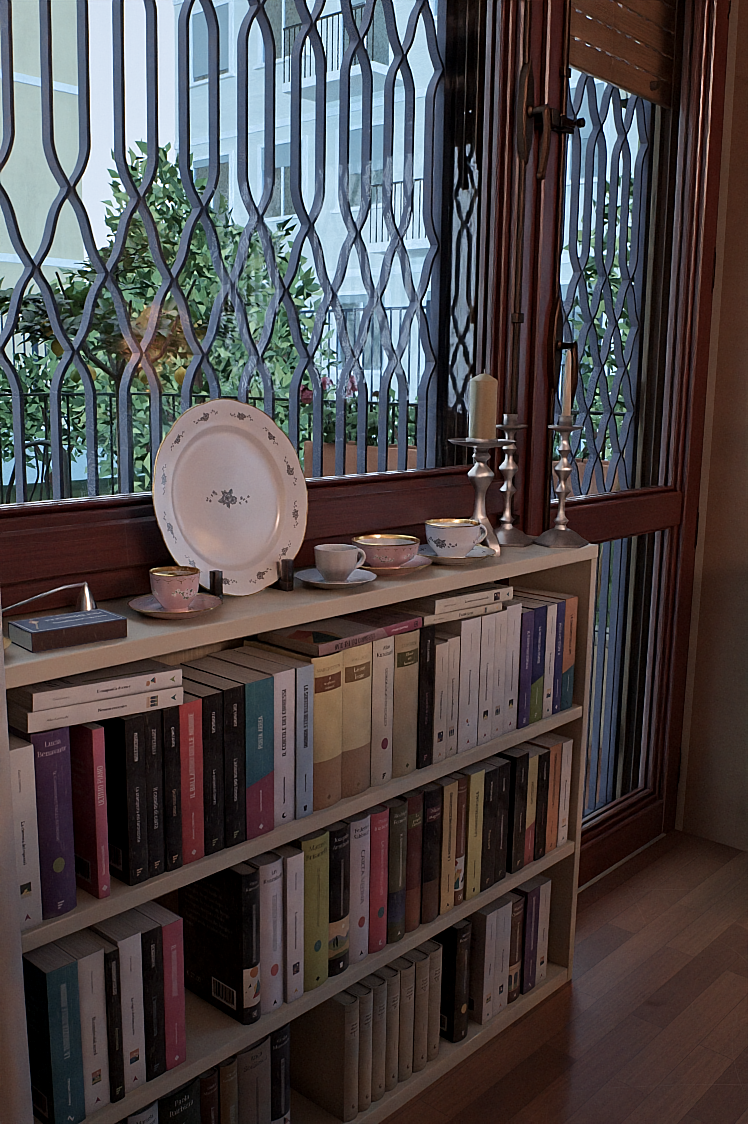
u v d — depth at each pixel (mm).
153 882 1235
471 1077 1748
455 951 1762
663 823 2646
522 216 1850
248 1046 1423
